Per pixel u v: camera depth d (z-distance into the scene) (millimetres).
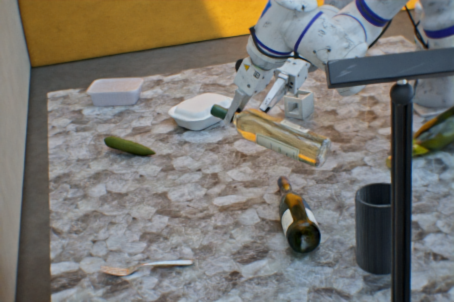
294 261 1708
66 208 2012
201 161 2175
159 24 5707
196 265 1730
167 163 2184
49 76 5470
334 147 2174
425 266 1647
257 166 2117
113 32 5666
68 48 5650
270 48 1717
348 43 1646
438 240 1727
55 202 2046
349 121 2314
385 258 1614
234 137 2291
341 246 1742
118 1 5580
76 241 1866
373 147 2152
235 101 1850
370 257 1624
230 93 2593
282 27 1676
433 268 1638
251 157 2168
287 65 1968
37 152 4380
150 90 2686
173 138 2325
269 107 1940
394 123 932
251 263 1717
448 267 1636
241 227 1851
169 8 5673
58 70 5564
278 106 2461
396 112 914
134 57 5655
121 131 2406
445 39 2051
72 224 1938
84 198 2050
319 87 2567
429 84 2311
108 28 5647
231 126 2361
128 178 2126
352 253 1714
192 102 2407
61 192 2091
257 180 2048
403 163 949
